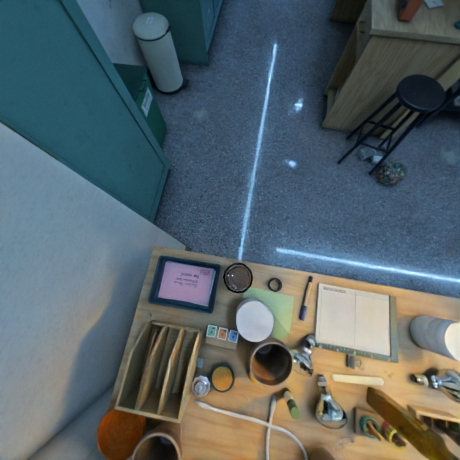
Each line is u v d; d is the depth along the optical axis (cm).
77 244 49.3
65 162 74.0
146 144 126.7
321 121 185.0
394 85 137.5
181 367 54.8
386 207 162.6
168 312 59.2
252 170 172.4
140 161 123.2
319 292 59.5
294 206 163.5
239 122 185.5
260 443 51.0
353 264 151.0
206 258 63.3
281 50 208.5
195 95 194.1
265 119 186.1
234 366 55.5
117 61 151.3
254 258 152.8
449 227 157.9
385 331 56.5
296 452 50.5
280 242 155.9
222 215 162.0
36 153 36.7
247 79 198.7
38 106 62.7
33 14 57.5
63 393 52.9
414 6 105.0
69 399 55.4
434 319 53.4
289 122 185.0
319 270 150.1
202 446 50.9
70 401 55.9
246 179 170.2
